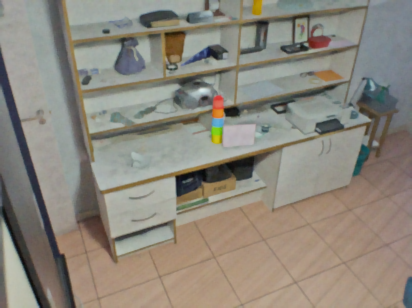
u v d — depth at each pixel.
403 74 3.981
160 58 2.502
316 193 3.449
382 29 3.520
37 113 2.480
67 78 2.564
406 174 3.829
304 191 3.359
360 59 3.605
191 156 2.736
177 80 2.902
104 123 2.627
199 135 2.961
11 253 0.858
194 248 3.008
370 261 2.946
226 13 2.660
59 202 2.915
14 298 0.753
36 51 2.394
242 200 3.369
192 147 2.828
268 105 3.375
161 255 2.948
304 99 3.460
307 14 2.747
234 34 2.650
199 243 3.050
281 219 3.285
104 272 2.813
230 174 3.201
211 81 3.033
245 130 2.785
